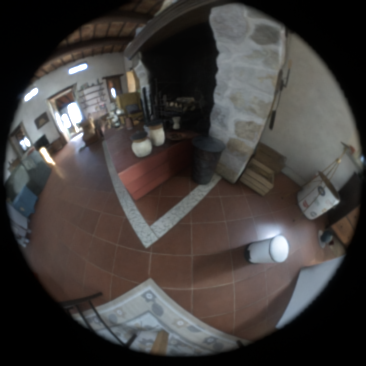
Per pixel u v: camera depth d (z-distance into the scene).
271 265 0.366
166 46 0.561
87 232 0.527
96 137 1.890
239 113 0.570
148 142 0.646
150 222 0.691
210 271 0.439
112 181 0.974
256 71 0.285
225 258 0.494
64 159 1.449
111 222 0.646
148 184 0.831
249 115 0.523
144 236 0.607
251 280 0.333
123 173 0.583
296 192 0.840
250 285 0.307
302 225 0.505
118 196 0.839
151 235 0.618
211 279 0.396
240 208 0.773
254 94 0.401
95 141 1.920
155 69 0.915
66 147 2.148
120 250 0.501
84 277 0.240
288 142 0.883
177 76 1.215
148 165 0.718
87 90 2.062
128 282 0.343
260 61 0.218
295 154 0.854
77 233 0.484
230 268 0.436
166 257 0.512
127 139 0.938
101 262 0.391
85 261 0.343
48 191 0.698
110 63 1.904
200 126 0.996
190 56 0.844
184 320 0.171
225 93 0.541
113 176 1.032
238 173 0.864
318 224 0.404
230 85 0.478
